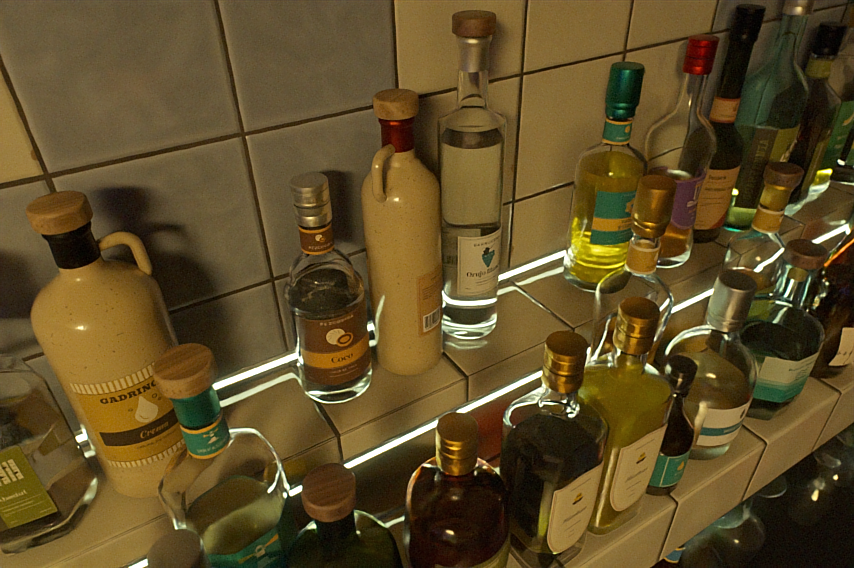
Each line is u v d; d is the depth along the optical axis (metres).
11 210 0.452
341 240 0.621
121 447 0.489
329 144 0.561
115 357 0.443
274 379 0.649
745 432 0.712
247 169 0.532
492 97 0.632
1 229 0.455
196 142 0.498
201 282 0.562
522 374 0.694
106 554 0.503
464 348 0.682
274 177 0.549
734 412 0.631
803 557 0.980
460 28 0.519
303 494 0.411
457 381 0.639
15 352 0.504
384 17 0.530
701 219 0.826
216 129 0.502
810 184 0.898
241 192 0.540
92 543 0.496
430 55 0.571
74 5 0.412
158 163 0.491
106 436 0.482
